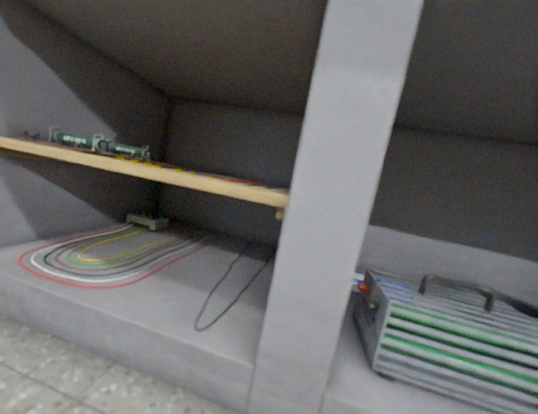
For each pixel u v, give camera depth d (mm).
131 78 783
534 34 319
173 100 1007
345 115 276
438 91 520
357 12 263
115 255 602
